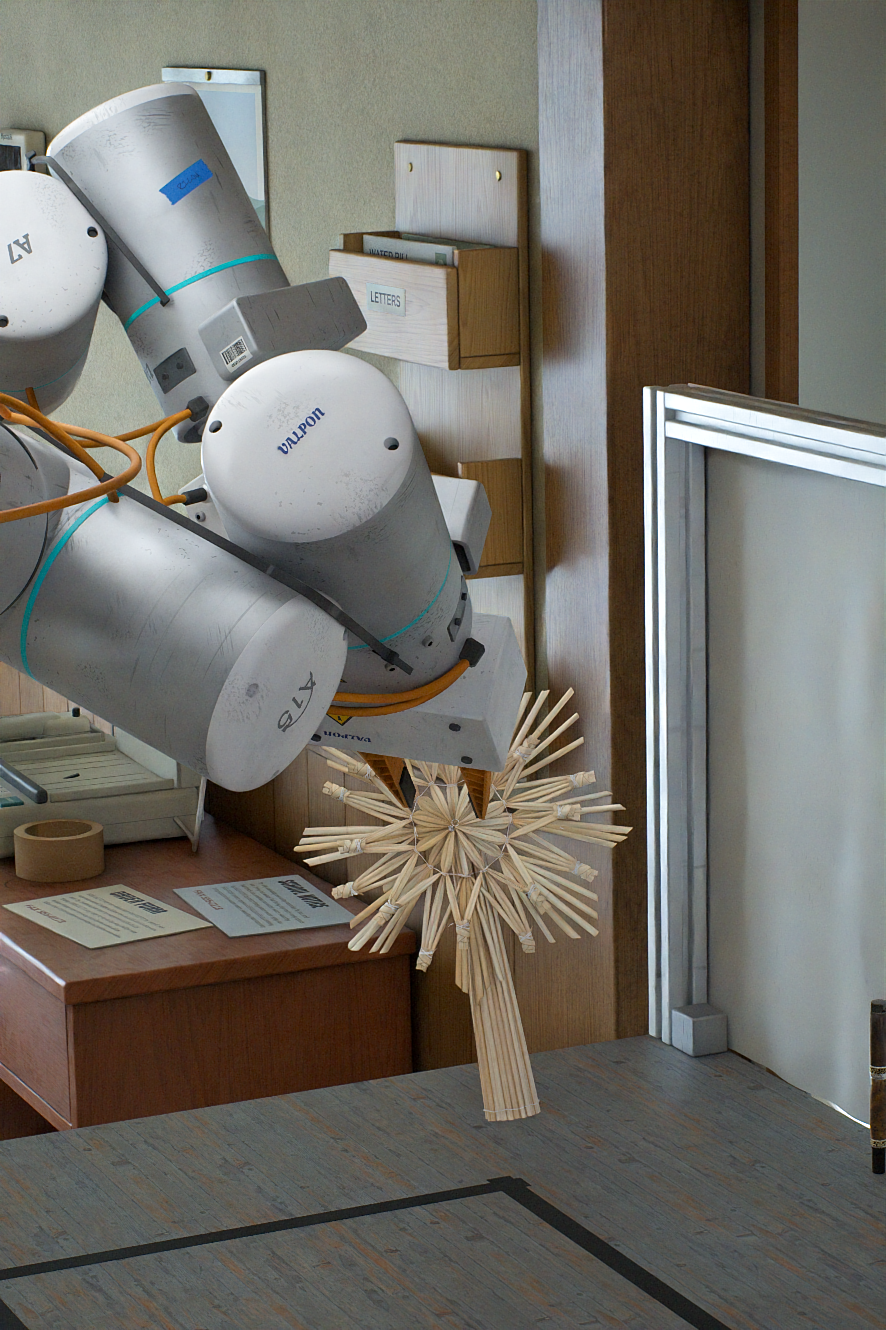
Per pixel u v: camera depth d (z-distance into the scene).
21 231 1.916
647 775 3.040
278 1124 2.867
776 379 3.210
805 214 3.667
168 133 1.940
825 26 3.593
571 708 3.325
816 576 2.820
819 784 2.852
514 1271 2.530
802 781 2.874
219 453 1.539
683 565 2.986
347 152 3.705
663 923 3.041
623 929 3.294
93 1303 2.485
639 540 3.228
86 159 1.942
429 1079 2.976
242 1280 2.523
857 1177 2.712
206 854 4.062
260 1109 2.906
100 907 3.829
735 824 2.993
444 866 1.945
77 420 4.616
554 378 3.285
